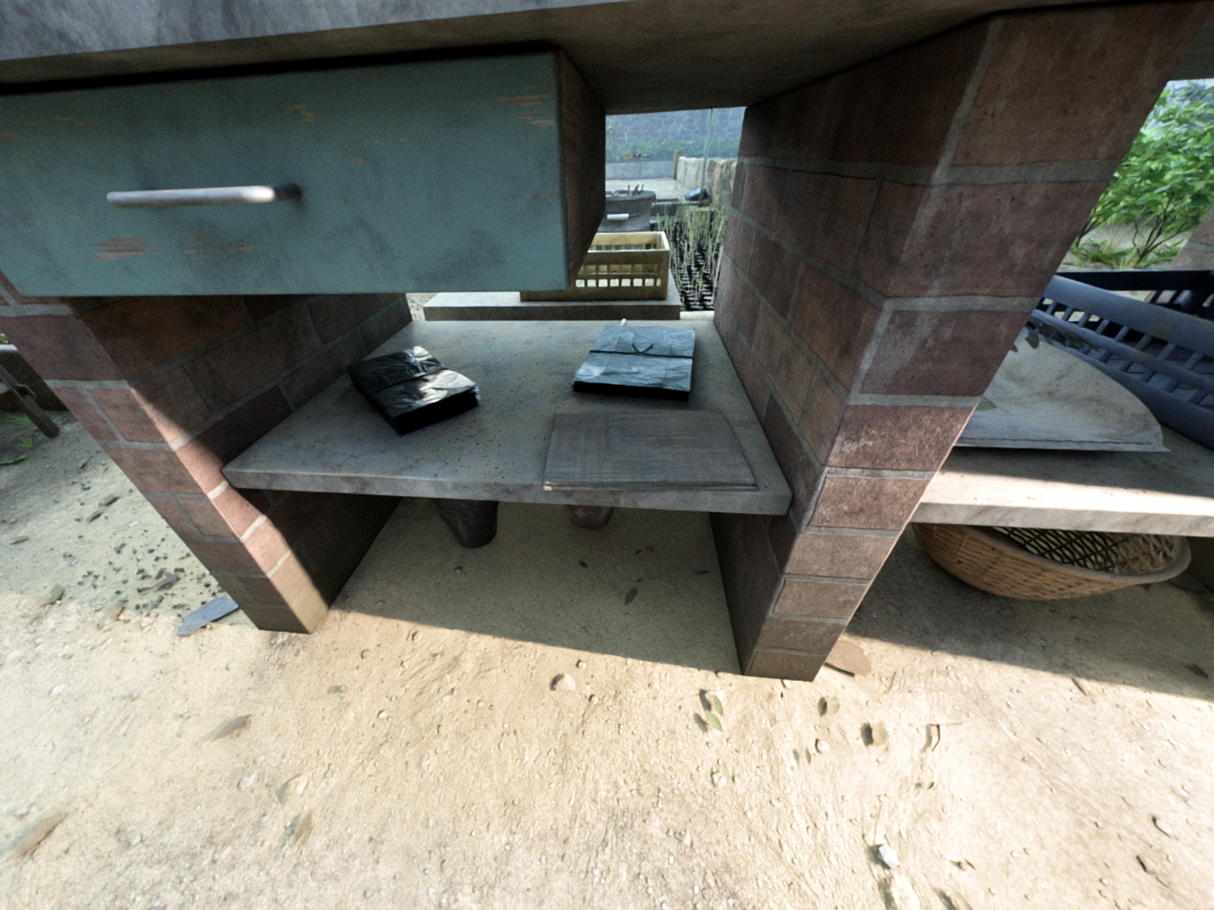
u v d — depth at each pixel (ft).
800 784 1.808
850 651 2.242
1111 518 1.478
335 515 2.644
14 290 1.343
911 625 2.371
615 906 1.537
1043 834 1.640
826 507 1.473
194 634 2.509
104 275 1.196
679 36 0.839
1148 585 2.509
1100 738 1.895
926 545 2.631
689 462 1.709
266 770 1.927
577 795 1.806
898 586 2.572
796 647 1.981
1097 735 1.906
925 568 2.670
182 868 1.665
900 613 2.432
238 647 2.428
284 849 1.699
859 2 0.695
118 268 1.178
